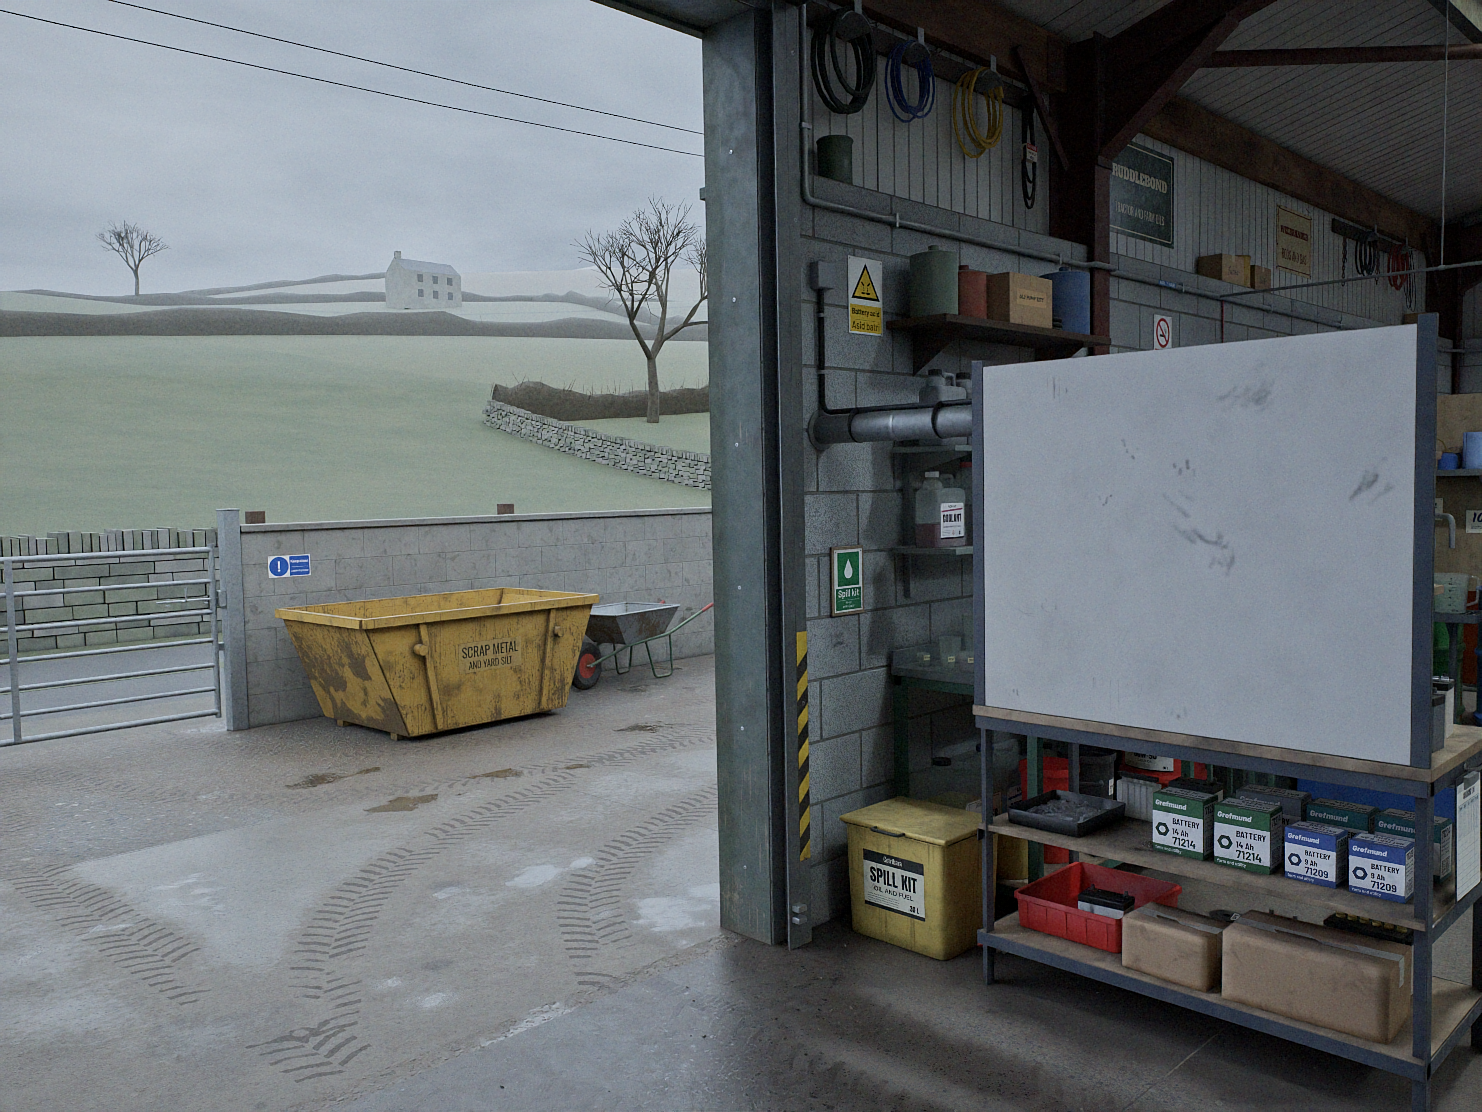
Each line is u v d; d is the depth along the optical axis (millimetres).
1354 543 2883
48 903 4657
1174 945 3319
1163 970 3350
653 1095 3095
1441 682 3124
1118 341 5728
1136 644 3301
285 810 5941
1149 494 3249
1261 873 3207
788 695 3990
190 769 6870
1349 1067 3177
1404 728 2827
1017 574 3561
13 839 5539
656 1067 3243
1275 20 5850
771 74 3943
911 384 4557
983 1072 3182
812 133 4409
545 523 9728
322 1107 3071
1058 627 3473
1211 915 3607
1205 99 6587
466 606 8994
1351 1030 3004
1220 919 3573
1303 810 3347
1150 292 5949
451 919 4388
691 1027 3477
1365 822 3217
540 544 9699
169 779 6640
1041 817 3626
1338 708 2931
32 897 4731
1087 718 3422
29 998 3779
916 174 4865
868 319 4354
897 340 4487
